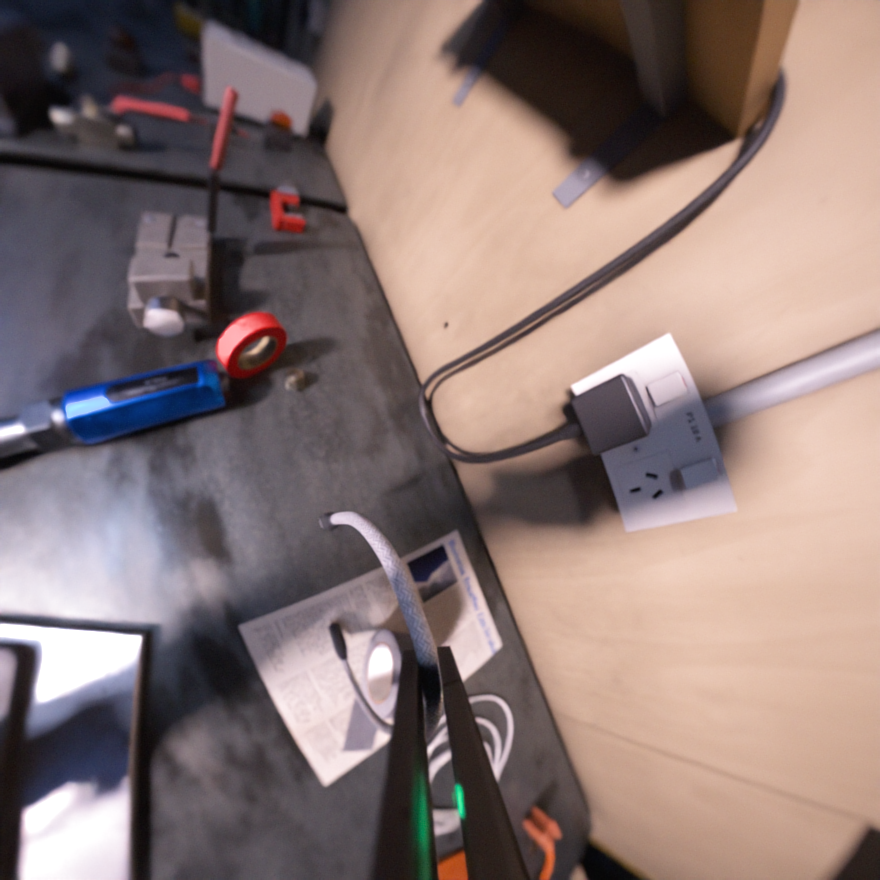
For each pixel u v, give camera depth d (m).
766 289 0.088
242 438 0.198
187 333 0.185
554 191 0.160
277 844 0.089
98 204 0.139
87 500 0.110
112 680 0.082
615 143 0.114
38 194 0.100
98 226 0.138
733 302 0.103
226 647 0.137
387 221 0.332
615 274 0.154
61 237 0.115
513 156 0.172
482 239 0.229
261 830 0.090
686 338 0.131
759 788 0.094
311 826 0.106
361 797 0.134
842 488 0.075
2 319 0.084
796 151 0.054
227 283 0.221
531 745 0.242
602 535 0.210
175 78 0.197
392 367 0.322
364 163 0.341
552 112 0.133
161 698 0.098
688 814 0.138
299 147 0.372
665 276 0.129
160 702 0.097
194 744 0.097
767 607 0.108
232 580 0.159
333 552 0.215
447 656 0.063
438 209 0.257
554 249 0.181
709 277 0.109
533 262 0.199
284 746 0.127
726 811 0.110
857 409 0.066
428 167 0.246
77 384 0.118
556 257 0.183
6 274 0.086
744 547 0.121
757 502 0.113
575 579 0.239
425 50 0.182
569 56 0.104
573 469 0.223
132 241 0.160
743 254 0.091
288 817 0.102
